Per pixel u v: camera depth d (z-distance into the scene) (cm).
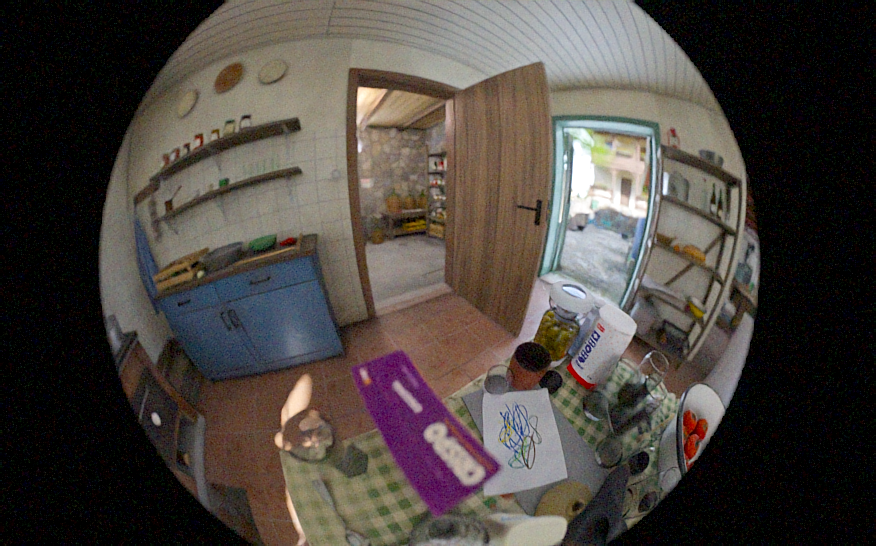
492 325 156.9
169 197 36.8
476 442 9.9
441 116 292.0
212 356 61.5
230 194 74.8
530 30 50.5
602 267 256.6
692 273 52.0
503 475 15.7
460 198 164.4
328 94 85.4
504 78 84.4
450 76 119.8
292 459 15.1
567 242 391.0
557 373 31.6
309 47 56.0
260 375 90.3
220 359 65.9
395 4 38.6
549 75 104.4
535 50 73.3
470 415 28.1
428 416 12.3
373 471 17.4
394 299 196.9
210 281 55.8
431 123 336.1
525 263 120.6
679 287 67.4
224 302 65.3
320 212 117.5
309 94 78.4
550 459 15.9
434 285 223.1
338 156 109.5
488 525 6.1
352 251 140.3
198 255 57.8
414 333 151.2
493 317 159.7
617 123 89.2
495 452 20.1
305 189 106.0
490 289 156.8
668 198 59.6
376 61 87.6
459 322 162.9
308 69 67.1
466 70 122.7
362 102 204.7
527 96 78.7
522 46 73.5
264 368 87.9
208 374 58.1
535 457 17.3
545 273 239.8
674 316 71.0
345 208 126.2
